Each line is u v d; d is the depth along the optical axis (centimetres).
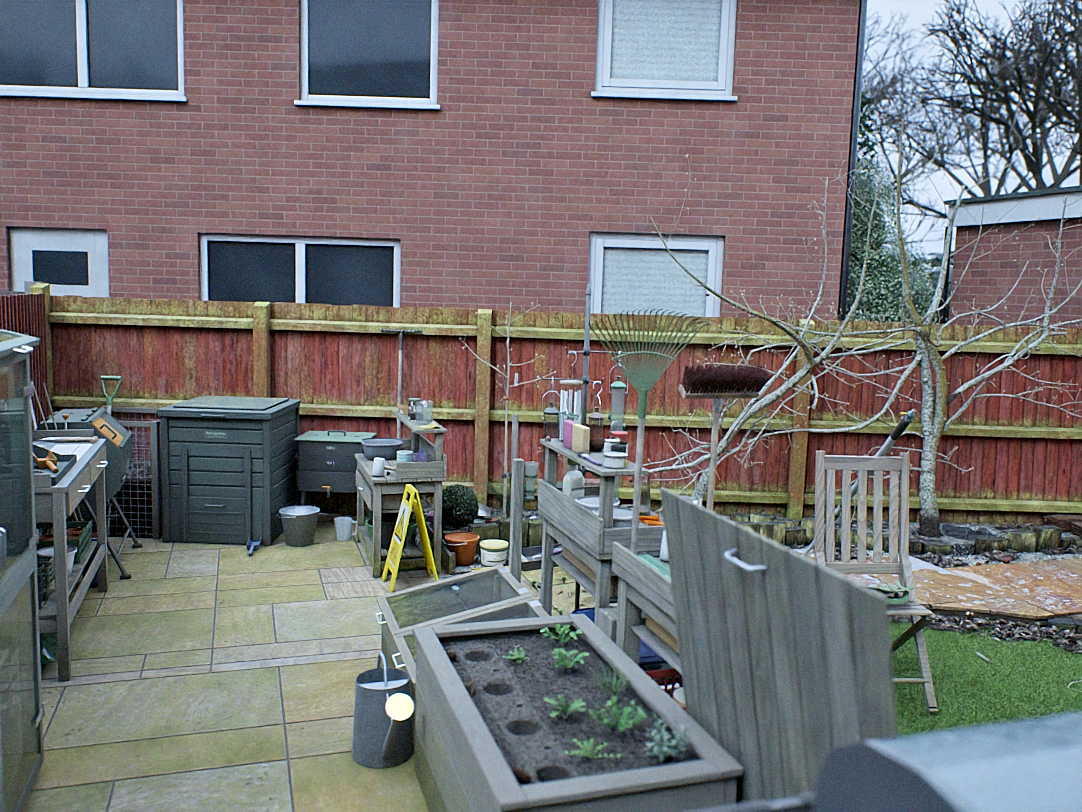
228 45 805.2
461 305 831.4
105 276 835.0
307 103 806.9
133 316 704.7
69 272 834.4
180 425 627.2
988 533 693.1
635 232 823.5
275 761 351.3
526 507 724.7
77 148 816.9
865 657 185.5
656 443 717.6
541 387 712.9
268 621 494.9
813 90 806.3
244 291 838.3
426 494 583.7
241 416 623.1
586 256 825.3
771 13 798.7
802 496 711.1
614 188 817.8
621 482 722.1
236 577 566.7
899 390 714.2
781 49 802.3
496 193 819.1
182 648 455.5
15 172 819.9
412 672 362.7
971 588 568.4
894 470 445.5
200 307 707.1
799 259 824.2
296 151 815.9
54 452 454.4
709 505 363.9
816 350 651.8
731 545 232.7
